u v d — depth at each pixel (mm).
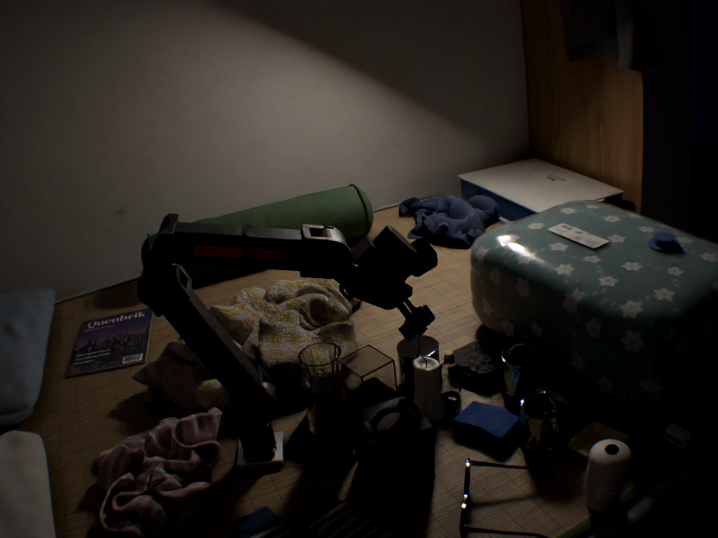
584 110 2023
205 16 1700
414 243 964
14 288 1720
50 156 1643
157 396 1202
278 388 1138
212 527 874
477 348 1194
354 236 1812
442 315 1394
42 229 1705
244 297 1444
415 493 906
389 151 2133
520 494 869
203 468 997
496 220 1871
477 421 1004
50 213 1701
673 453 876
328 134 2014
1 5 1405
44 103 1579
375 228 1924
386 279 898
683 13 1725
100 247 1811
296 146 1982
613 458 763
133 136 1740
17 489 820
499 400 1089
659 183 1928
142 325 1500
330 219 1747
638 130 1813
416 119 2133
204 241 833
